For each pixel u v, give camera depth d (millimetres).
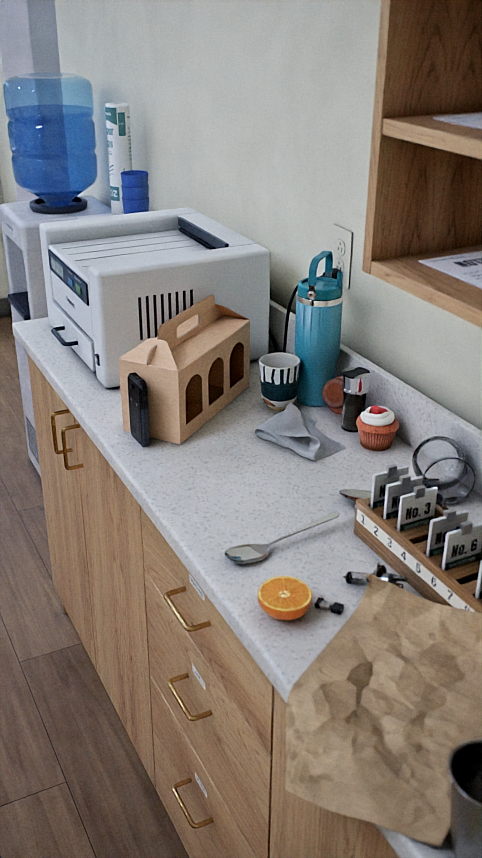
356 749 975
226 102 2087
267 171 1975
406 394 1589
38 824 1950
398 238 1194
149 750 1886
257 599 1213
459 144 991
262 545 1317
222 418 1707
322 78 1706
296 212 1896
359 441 1625
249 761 1326
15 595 2663
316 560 1294
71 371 1905
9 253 3007
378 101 1103
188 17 2179
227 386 1743
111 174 2586
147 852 1889
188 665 1509
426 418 1549
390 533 1262
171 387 1565
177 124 2369
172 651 1579
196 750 1567
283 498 1447
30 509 3089
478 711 1030
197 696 1498
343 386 1628
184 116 2318
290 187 1898
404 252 1208
